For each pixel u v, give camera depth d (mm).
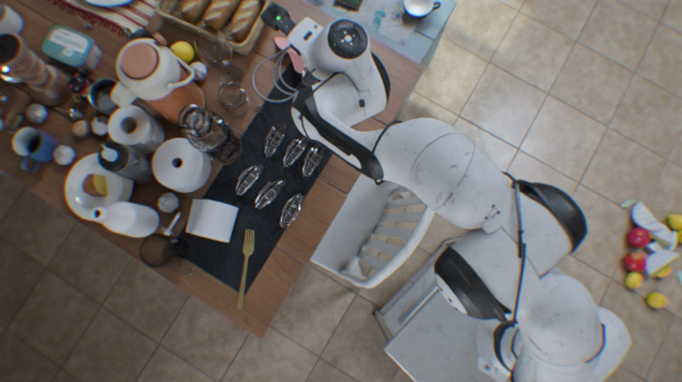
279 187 1230
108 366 1890
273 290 1184
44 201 2016
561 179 2006
